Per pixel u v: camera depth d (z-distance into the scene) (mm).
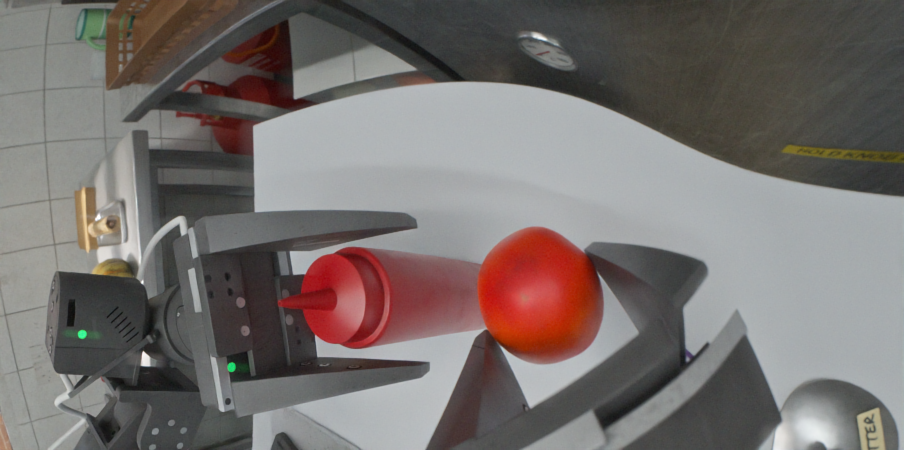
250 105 673
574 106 87
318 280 178
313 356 222
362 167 291
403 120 230
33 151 879
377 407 382
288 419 517
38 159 901
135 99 536
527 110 130
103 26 410
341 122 285
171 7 321
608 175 101
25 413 1275
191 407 287
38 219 1000
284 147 365
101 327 226
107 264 713
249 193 1215
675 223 59
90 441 302
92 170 830
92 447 296
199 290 179
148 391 261
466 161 203
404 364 169
